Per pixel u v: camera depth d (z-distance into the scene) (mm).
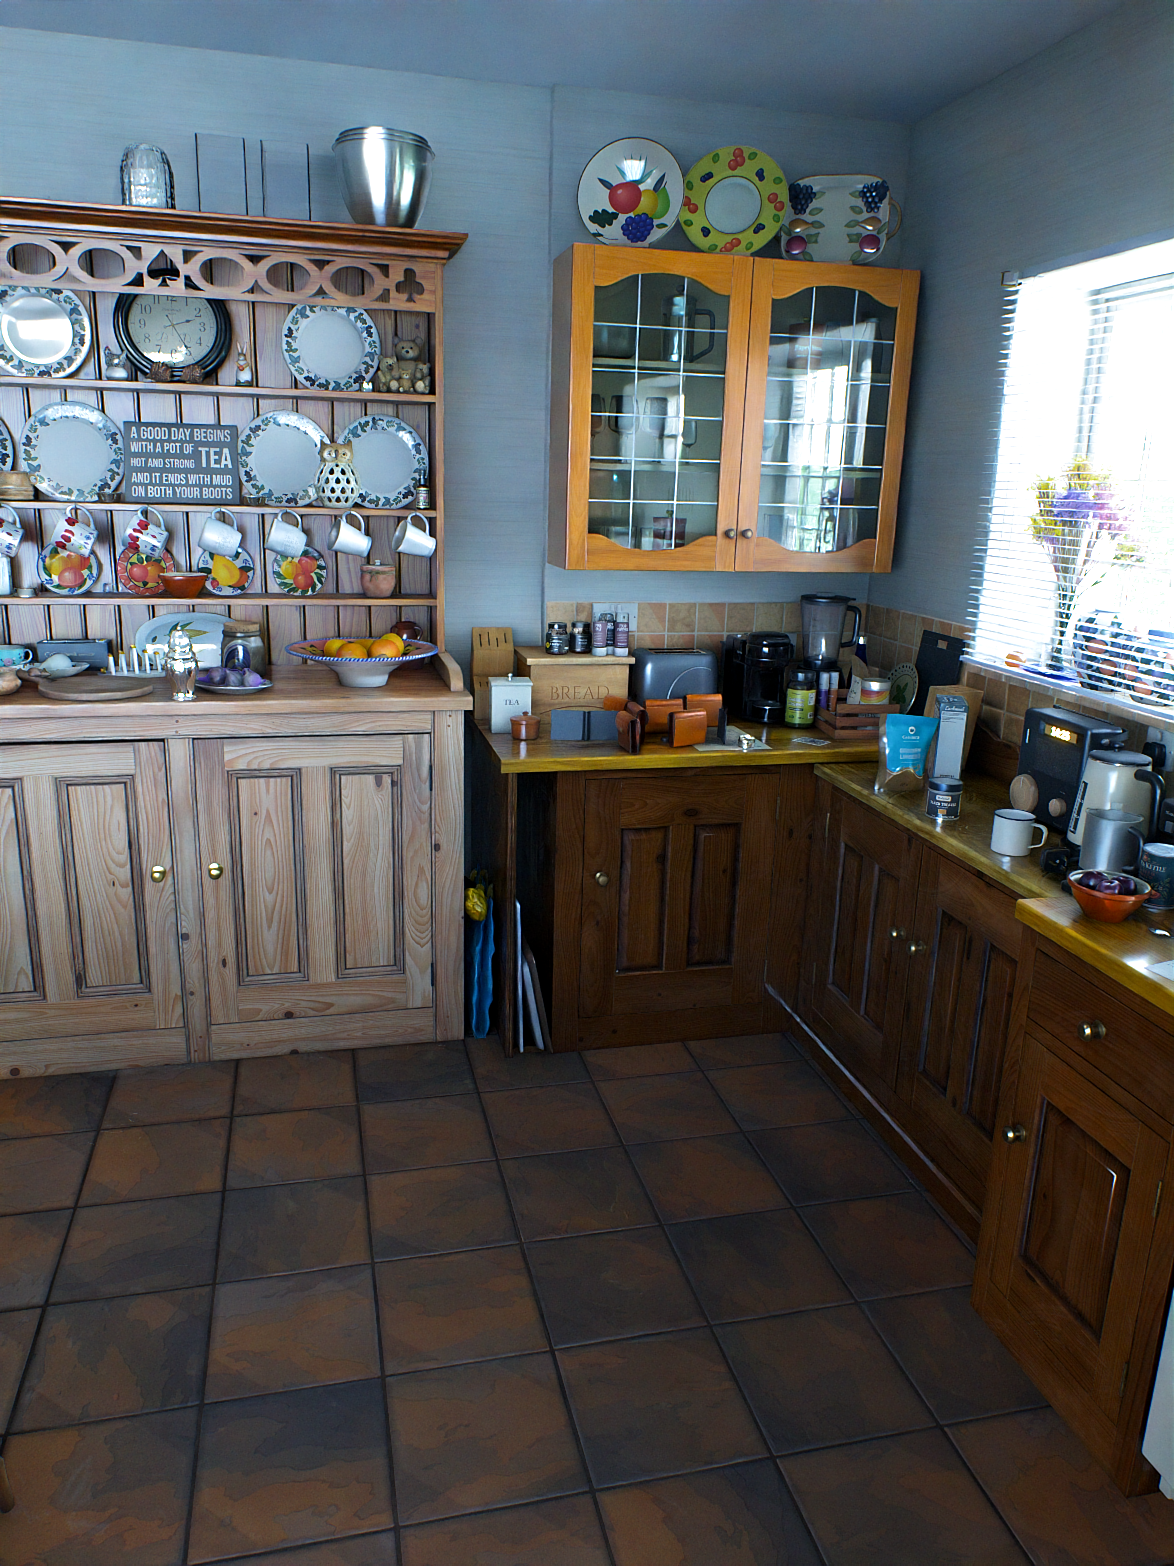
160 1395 1967
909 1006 2688
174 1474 1814
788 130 3298
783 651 3347
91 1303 2178
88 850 2865
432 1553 1694
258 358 3135
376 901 3082
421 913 3110
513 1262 2327
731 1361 2082
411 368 3121
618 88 3141
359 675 3029
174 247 2883
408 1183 2576
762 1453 1886
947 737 2858
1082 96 2649
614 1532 1737
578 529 3190
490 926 3180
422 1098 2932
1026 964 2025
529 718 3090
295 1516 1747
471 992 3234
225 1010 3051
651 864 3091
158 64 2924
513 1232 2420
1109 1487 1841
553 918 3071
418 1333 2127
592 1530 1739
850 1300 2247
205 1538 1707
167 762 2842
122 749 2809
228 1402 1957
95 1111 2826
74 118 2913
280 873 2998
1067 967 1920
